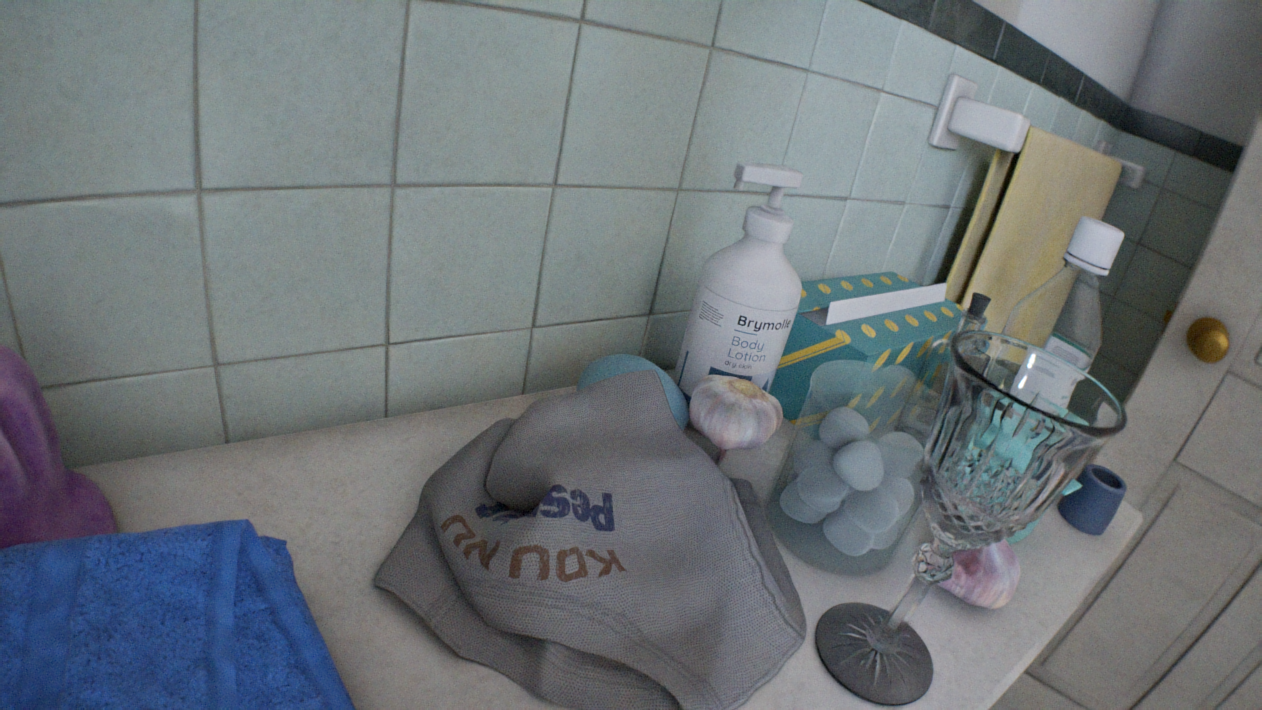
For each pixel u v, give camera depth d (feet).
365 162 1.148
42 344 0.942
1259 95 2.534
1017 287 2.505
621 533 1.073
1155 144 3.058
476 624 0.933
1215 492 2.533
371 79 1.077
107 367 1.034
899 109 1.938
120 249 0.962
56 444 0.783
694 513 1.180
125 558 0.644
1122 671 2.964
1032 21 2.175
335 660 0.829
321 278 1.209
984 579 1.084
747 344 1.409
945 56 1.941
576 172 1.418
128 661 0.563
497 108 1.240
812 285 1.820
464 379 1.529
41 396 0.740
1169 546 2.715
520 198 1.373
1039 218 2.297
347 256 1.219
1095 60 2.650
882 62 1.786
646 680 0.893
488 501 1.094
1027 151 1.994
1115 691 3.003
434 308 1.389
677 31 1.371
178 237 1.014
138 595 0.632
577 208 1.468
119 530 0.912
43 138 0.807
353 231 1.201
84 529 0.817
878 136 1.944
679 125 1.507
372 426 1.318
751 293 1.360
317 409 1.342
